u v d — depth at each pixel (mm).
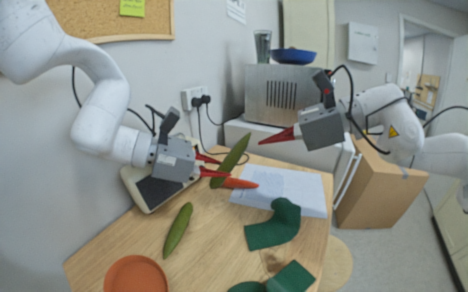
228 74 753
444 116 730
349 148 486
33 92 131
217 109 744
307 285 208
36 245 125
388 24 857
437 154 131
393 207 719
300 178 519
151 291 200
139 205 356
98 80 184
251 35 861
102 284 179
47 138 183
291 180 514
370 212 806
